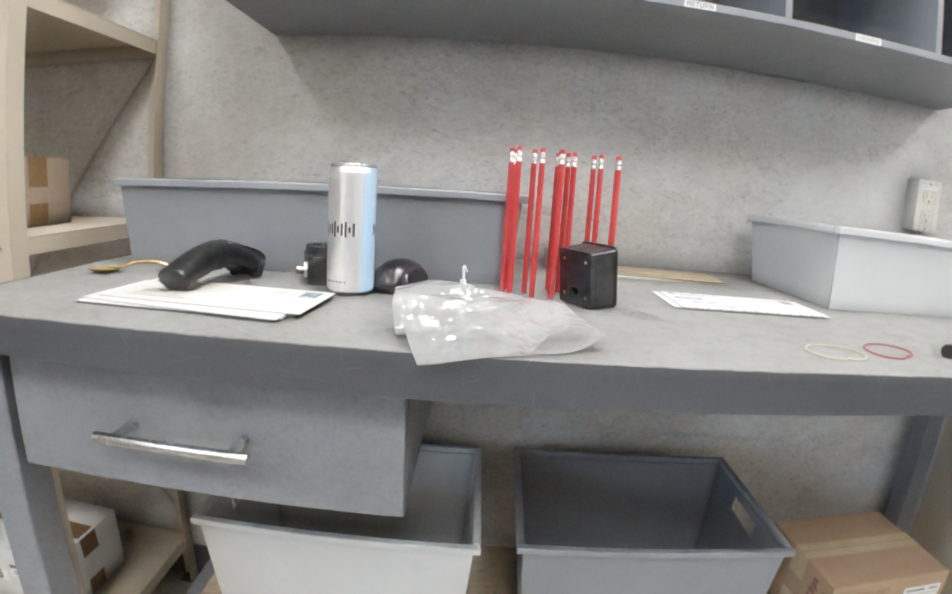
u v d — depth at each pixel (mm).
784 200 1049
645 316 612
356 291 611
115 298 501
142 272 669
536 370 426
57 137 1025
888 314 735
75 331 423
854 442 1161
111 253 1077
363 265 610
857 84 937
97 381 480
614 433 1152
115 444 446
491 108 1019
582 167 1040
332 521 1076
